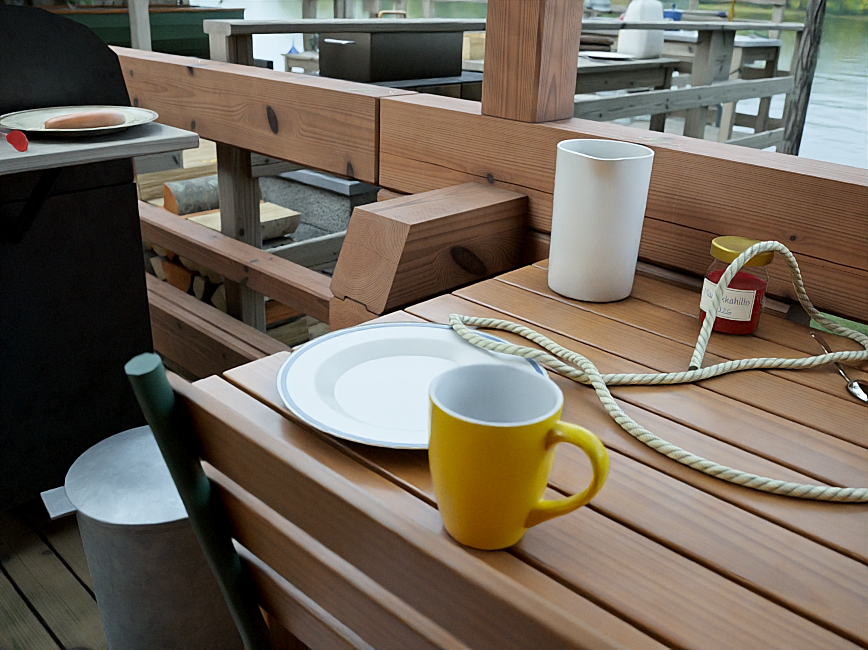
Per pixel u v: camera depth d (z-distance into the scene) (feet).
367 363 2.570
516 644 1.116
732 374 2.638
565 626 1.033
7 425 4.848
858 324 7.707
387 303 3.453
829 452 2.199
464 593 1.147
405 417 2.262
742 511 1.930
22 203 4.533
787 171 3.073
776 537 1.839
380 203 3.723
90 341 5.103
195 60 6.219
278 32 6.396
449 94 8.895
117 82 4.729
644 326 2.991
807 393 2.529
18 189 4.493
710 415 2.373
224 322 6.816
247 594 1.889
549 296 3.254
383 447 2.141
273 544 1.642
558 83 3.907
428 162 4.395
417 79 9.028
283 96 5.133
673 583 1.683
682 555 1.793
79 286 4.940
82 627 4.552
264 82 5.235
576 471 2.070
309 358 2.489
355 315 3.592
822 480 2.081
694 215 3.393
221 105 5.652
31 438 4.990
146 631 3.823
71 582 4.891
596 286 3.159
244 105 5.458
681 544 1.806
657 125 12.667
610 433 2.255
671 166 3.408
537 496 1.714
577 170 3.018
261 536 1.670
